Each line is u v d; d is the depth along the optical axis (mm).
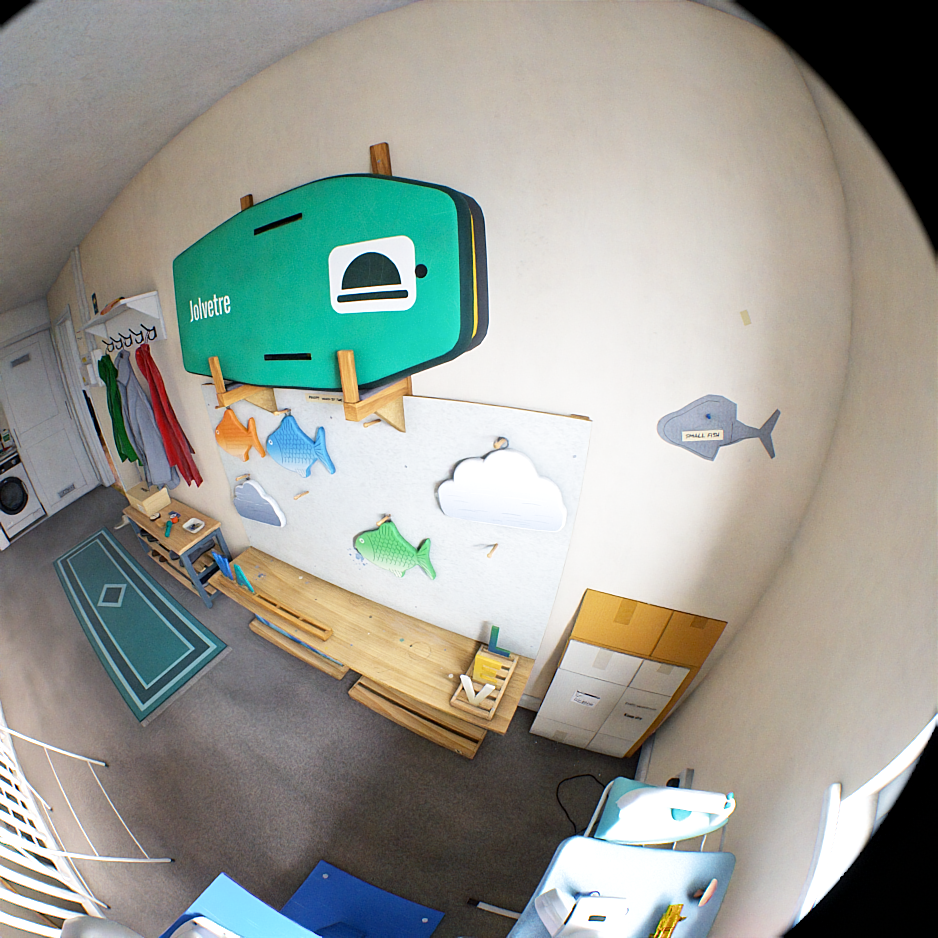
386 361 738
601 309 622
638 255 521
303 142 723
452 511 1018
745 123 191
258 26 368
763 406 489
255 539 1826
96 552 2587
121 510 3181
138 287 1457
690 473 658
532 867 756
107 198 1195
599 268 581
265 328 882
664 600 822
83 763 1073
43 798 812
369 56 493
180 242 1153
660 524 751
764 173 240
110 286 1625
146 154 930
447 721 1326
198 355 1089
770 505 549
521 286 691
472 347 742
